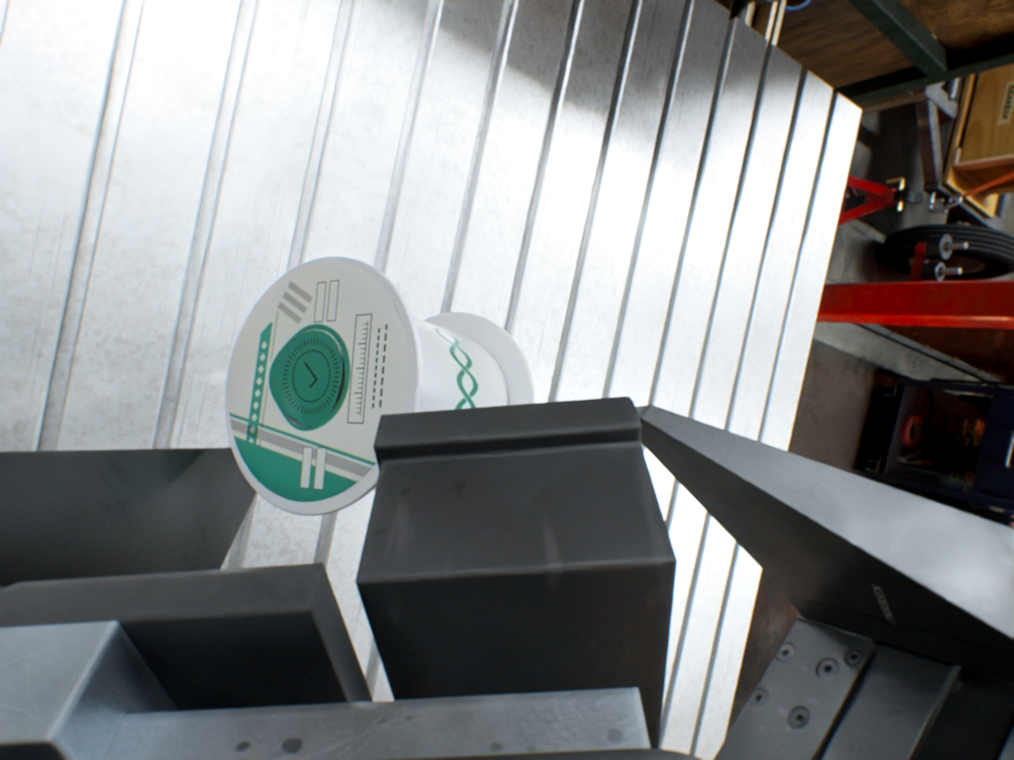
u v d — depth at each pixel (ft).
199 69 1.225
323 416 0.429
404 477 0.191
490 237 1.596
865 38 5.292
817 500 0.481
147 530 0.367
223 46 1.241
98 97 1.148
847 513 0.473
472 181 1.588
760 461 0.505
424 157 1.480
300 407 0.440
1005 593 0.428
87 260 1.203
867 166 7.300
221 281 1.290
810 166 2.209
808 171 2.206
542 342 1.716
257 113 1.287
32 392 1.152
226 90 1.288
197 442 1.304
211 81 1.238
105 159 1.198
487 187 1.574
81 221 1.166
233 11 1.242
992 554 0.442
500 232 1.609
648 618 0.168
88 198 1.192
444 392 0.457
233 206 1.285
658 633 0.171
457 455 0.196
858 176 7.234
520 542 0.165
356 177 1.405
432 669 0.181
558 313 1.732
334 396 0.425
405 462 0.196
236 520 0.476
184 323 1.300
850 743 0.518
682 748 2.237
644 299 1.887
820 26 5.514
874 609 0.515
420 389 0.392
